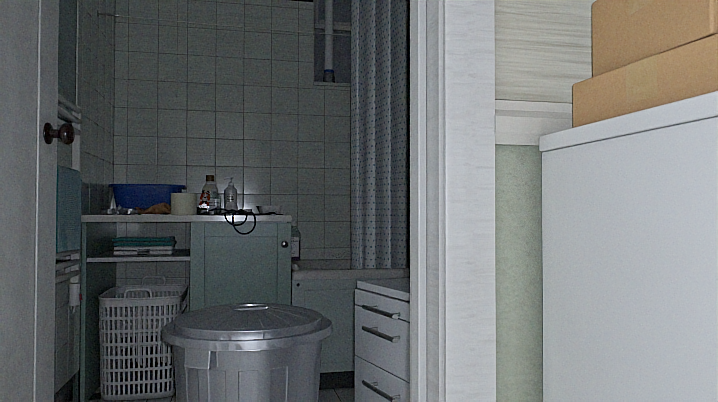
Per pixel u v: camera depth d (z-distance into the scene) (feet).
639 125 1.819
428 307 2.510
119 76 10.191
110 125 9.863
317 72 11.556
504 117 2.394
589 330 2.087
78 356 7.897
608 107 2.106
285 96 10.827
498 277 2.443
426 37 2.558
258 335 4.622
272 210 9.624
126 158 10.187
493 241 2.378
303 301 8.568
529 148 2.488
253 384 4.621
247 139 10.662
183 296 8.679
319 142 10.950
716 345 1.541
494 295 2.374
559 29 2.532
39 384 4.553
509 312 2.451
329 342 8.629
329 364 8.634
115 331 8.119
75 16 7.727
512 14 2.484
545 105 2.465
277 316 4.936
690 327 1.629
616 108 2.066
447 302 2.361
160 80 10.341
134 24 10.266
